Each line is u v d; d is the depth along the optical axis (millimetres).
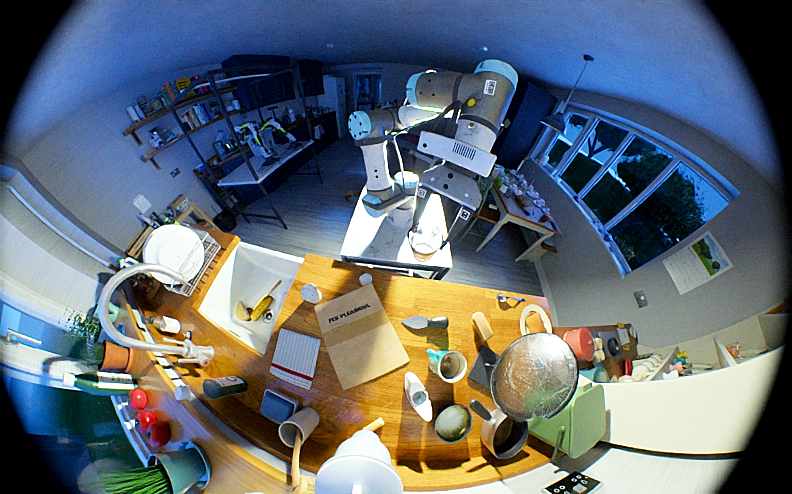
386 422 282
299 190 2280
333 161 2932
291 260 588
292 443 169
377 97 5378
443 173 198
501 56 891
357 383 338
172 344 232
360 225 629
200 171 1101
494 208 1511
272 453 140
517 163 2125
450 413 288
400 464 199
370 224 636
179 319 314
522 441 180
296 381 312
